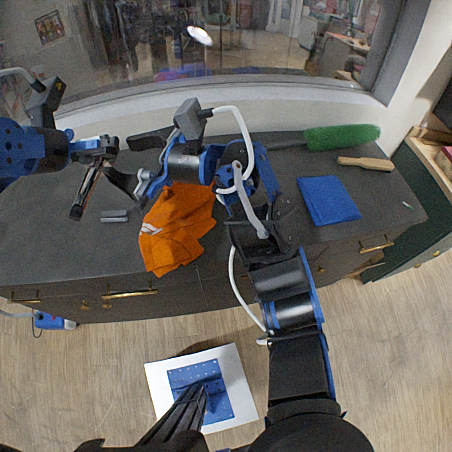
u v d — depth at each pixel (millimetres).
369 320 1212
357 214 539
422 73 519
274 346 251
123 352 1144
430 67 487
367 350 1112
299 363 188
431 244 774
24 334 1133
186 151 260
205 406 523
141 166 657
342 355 1114
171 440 160
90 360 1101
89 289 604
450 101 556
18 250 505
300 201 584
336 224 546
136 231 537
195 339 1200
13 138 140
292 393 163
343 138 657
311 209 558
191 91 664
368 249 622
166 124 662
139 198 264
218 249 512
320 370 170
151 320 1252
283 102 651
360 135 657
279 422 134
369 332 1171
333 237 526
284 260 250
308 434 114
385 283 1337
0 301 1235
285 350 219
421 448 646
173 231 519
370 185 622
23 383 949
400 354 1066
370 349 1113
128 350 1152
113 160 330
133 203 583
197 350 1166
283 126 739
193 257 494
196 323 1249
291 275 260
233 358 747
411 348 1073
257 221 238
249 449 118
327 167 657
